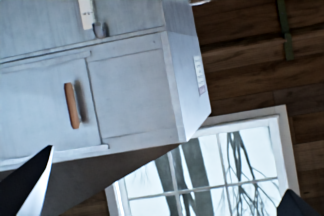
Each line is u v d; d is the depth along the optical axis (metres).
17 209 0.132
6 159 1.691
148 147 1.626
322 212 3.880
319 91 3.803
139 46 1.601
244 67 3.871
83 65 1.624
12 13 1.658
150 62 1.601
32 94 1.657
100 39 1.606
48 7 1.639
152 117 1.616
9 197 0.137
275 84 3.848
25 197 0.139
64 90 1.588
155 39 1.592
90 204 4.149
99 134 1.639
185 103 1.695
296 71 3.817
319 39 3.769
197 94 2.013
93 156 1.656
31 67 1.645
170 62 1.590
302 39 3.788
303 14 3.772
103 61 1.623
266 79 3.855
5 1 1.658
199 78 2.133
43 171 0.154
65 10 1.631
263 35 3.827
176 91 1.595
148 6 1.591
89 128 1.639
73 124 1.590
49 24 1.643
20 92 1.663
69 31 1.635
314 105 3.818
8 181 0.144
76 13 1.627
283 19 3.770
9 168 1.703
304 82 3.816
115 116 1.633
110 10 1.610
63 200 1.803
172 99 1.599
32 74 1.651
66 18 1.633
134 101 1.620
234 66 3.879
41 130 1.664
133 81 1.614
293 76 3.824
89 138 1.642
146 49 1.599
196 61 2.130
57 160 1.675
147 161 1.667
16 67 1.652
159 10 1.587
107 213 4.135
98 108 1.639
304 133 3.849
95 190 1.765
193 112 1.833
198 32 3.898
